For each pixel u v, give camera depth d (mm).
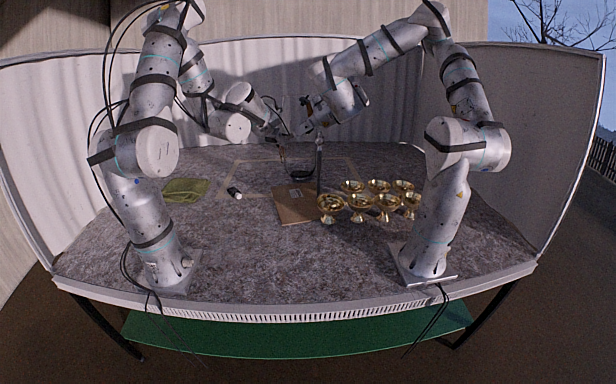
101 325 691
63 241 620
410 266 602
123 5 1092
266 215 877
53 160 586
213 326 970
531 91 592
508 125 749
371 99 1547
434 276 565
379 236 762
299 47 1359
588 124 355
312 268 645
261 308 528
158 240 498
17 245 1103
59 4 638
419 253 569
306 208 911
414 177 1168
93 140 374
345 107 674
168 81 413
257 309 525
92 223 785
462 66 458
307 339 934
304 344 912
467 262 620
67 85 600
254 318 524
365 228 802
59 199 617
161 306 487
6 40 518
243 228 806
